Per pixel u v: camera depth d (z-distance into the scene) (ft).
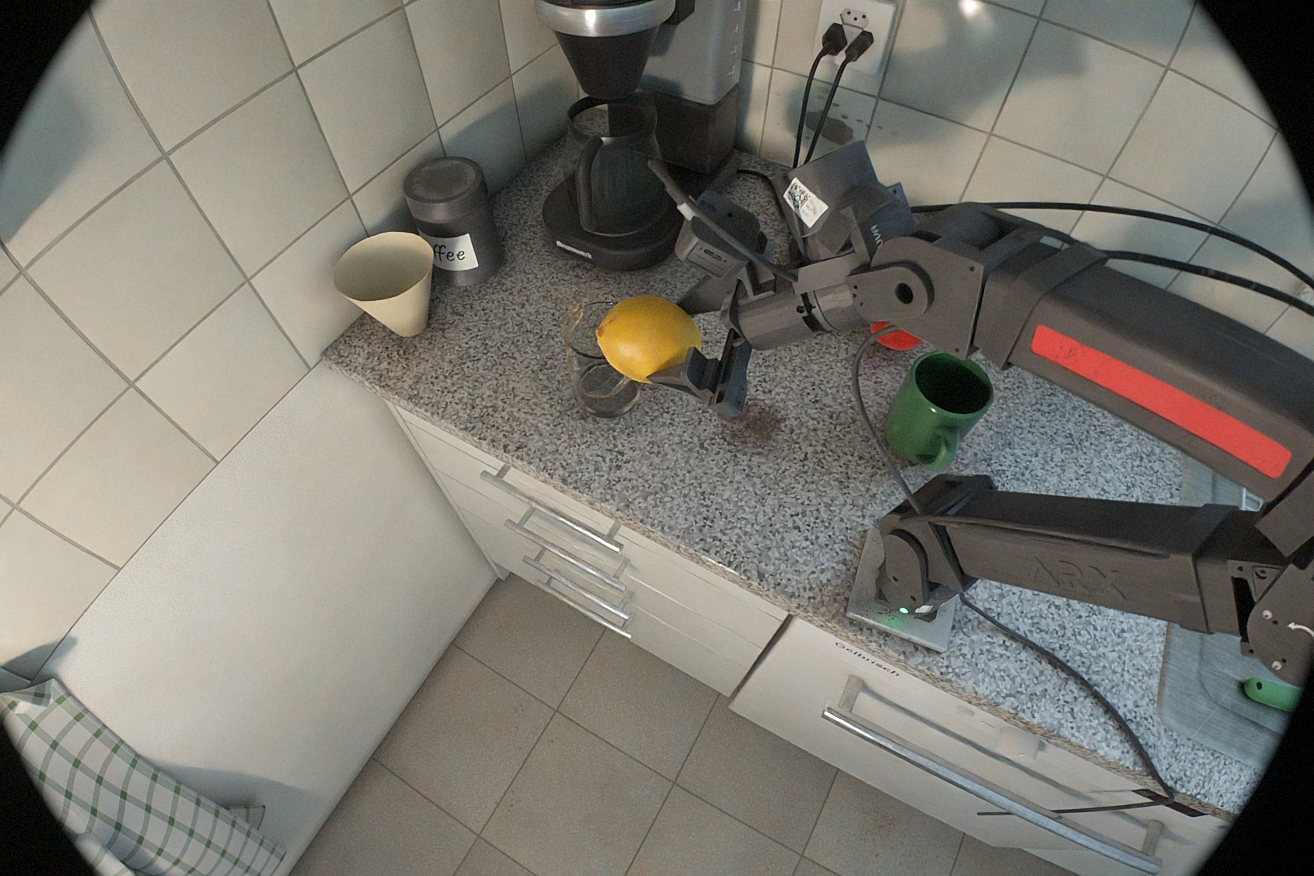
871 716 2.601
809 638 2.192
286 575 2.689
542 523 3.022
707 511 1.973
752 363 2.301
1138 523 1.016
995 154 2.410
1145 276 2.427
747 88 2.762
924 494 1.511
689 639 3.304
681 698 4.432
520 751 4.240
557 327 2.406
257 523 2.407
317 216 2.063
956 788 2.858
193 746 2.519
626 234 2.490
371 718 3.986
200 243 1.720
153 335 1.704
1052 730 1.594
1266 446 0.693
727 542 1.916
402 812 4.008
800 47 2.490
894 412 1.998
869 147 2.685
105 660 1.944
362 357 2.333
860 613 1.757
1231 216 2.037
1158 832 1.914
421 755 4.216
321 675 3.255
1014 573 1.248
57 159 1.248
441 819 3.991
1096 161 2.206
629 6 1.746
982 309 1.001
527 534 2.797
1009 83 2.172
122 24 1.227
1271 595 0.711
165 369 1.785
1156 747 1.546
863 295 1.180
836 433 2.130
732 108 2.588
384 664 3.852
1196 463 2.035
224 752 2.734
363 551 3.156
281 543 2.580
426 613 4.086
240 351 2.015
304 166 1.926
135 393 1.722
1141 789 1.765
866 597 1.782
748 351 1.548
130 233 1.515
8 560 1.496
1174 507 0.997
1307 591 0.653
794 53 2.524
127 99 1.344
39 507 1.552
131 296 1.593
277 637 2.795
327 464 2.647
